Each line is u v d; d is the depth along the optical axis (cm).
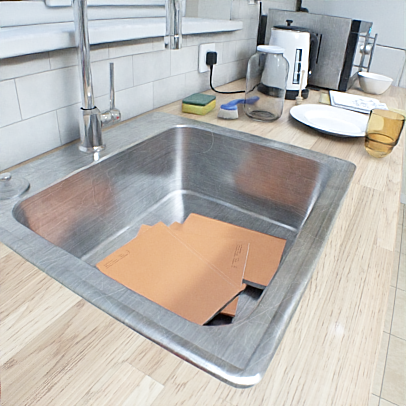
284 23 116.7
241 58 121.7
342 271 38.4
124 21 77.3
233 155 74.8
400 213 220.5
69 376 25.8
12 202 46.6
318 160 65.0
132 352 28.3
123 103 76.4
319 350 29.2
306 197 69.3
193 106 84.0
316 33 112.5
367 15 140.5
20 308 31.3
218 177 79.2
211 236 62.4
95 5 79.6
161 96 88.0
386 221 47.9
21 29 57.1
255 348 29.0
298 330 31.1
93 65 64.8
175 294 52.4
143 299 33.3
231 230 68.6
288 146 69.6
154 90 84.6
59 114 61.8
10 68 50.0
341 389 25.9
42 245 39.2
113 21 76.9
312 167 66.2
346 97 109.1
